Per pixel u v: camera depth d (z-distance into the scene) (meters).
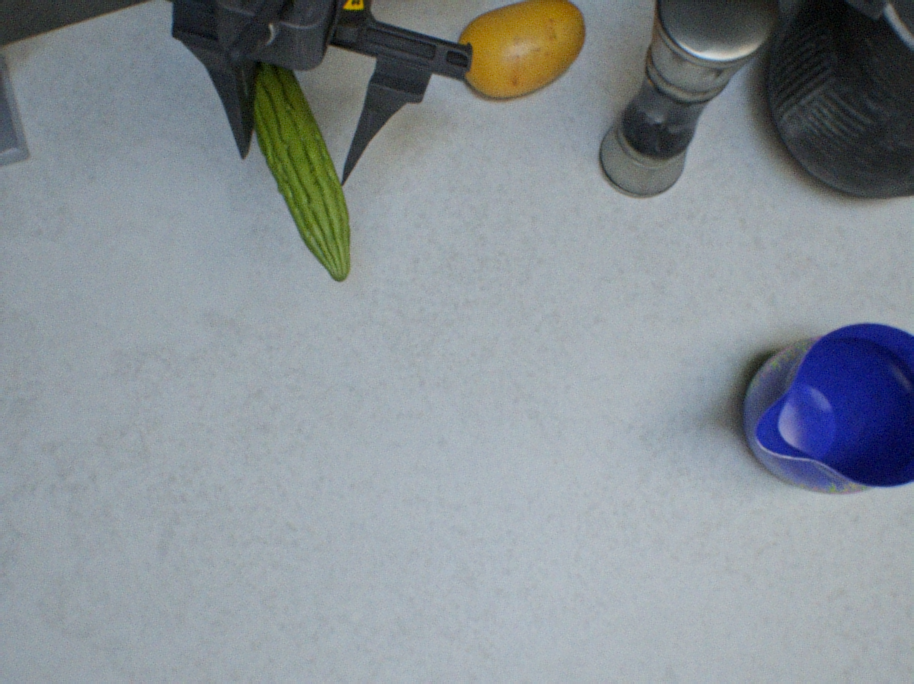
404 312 0.605
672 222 0.614
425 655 0.561
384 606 0.567
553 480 0.581
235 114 0.464
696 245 0.611
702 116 0.629
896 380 0.529
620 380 0.593
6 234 0.621
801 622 0.561
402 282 0.609
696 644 0.559
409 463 0.585
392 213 0.619
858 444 0.564
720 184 0.619
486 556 0.572
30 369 0.601
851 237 0.610
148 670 0.562
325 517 0.579
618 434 0.586
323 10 0.345
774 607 0.563
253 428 0.591
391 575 0.571
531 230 0.615
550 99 0.634
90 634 0.567
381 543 0.575
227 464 0.587
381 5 0.651
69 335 0.606
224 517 0.580
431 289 0.608
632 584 0.567
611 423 0.588
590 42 0.642
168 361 0.601
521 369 0.596
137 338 0.604
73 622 0.568
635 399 0.591
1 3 1.533
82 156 0.631
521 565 0.571
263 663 0.561
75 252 0.617
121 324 0.607
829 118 0.519
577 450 0.585
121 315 0.608
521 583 0.568
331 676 0.559
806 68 0.523
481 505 0.579
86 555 0.576
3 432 0.593
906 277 0.604
